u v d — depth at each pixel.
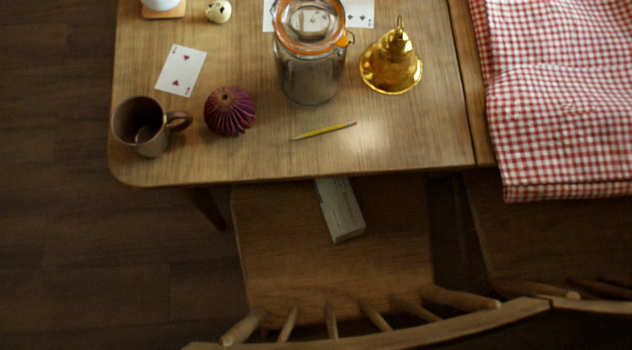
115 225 1.740
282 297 1.244
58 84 1.913
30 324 1.631
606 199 1.337
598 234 1.306
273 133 1.065
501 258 1.283
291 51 0.895
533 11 1.133
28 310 1.645
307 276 1.261
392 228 1.304
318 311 1.234
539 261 1.281
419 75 1.114
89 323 1.635
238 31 1.145
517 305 0.844
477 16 1.143
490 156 1.055
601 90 1.076
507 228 1.308
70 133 1.849
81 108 1.882
